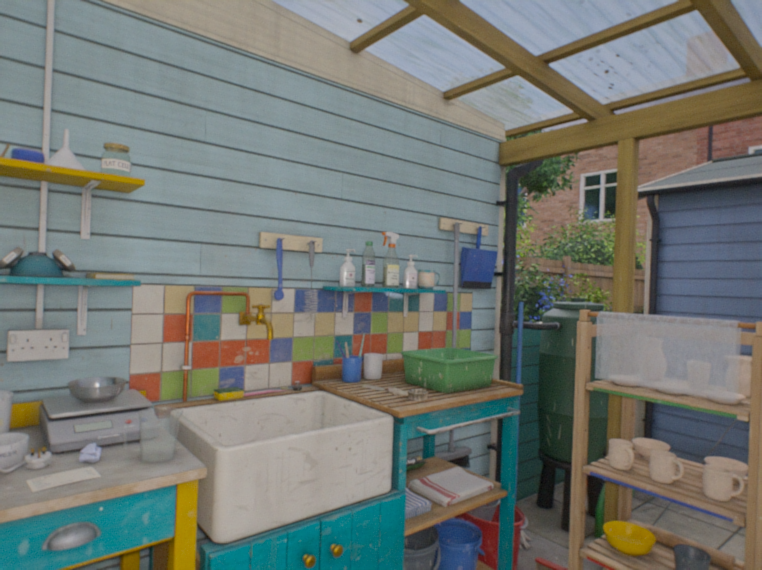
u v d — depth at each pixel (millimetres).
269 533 1324
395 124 2310
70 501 997
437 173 2496
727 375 1751
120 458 1203
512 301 2728
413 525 1696
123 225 1587
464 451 2547
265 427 1778
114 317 1577
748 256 3105
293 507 1369
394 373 2240
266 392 1846
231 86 1804
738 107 1913
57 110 1468
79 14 1497
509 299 2722
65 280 1320
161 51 1648
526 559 2371
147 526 1116
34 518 981
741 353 3124
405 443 1633
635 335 2136
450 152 2554
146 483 1089
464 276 2582
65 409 1313
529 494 3084
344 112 2125
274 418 1800
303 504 1389
